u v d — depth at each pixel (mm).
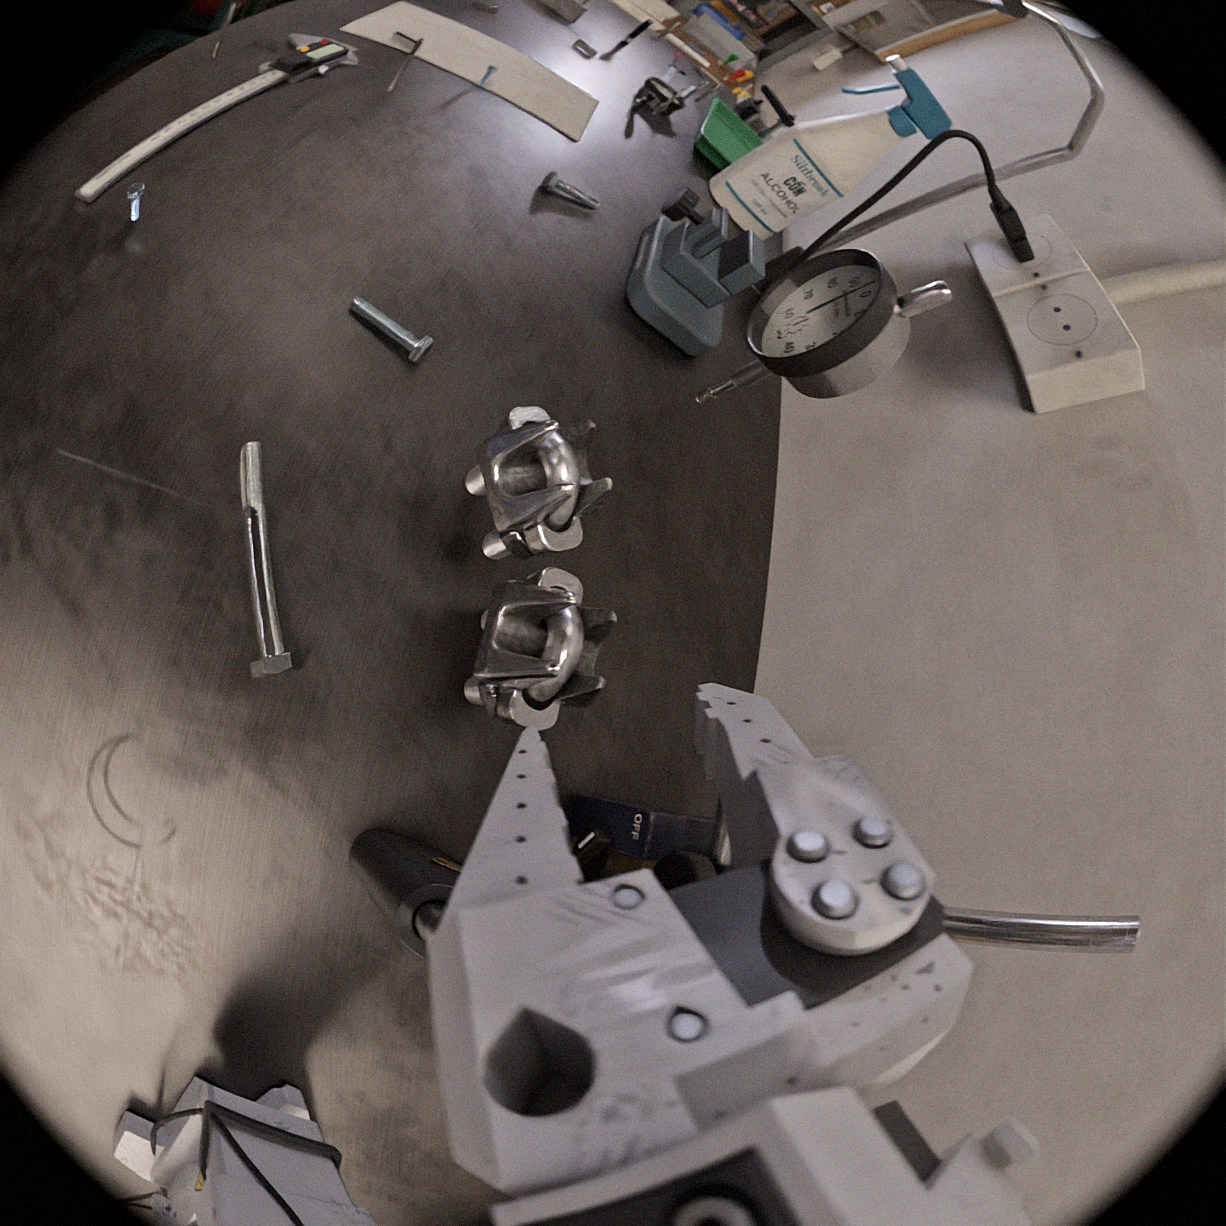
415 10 193
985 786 207
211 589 149
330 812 169
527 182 262
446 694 207
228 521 155
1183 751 128
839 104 555
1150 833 129
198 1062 104
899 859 58
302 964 148
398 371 204
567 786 239
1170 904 106
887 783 249
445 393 219
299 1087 128
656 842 198
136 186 93
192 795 135
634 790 265
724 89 530
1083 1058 102
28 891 78
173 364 136
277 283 164
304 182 166
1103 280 180
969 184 253
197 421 145
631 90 372
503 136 252
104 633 120
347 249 186
